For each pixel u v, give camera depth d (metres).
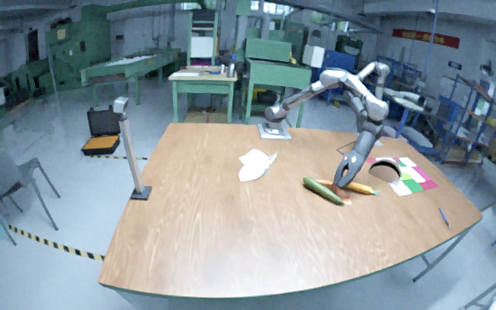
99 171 1.636
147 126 2.574
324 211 0.602
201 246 0.455
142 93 4.025
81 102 3.452
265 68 1.858
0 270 0.444
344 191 0.697
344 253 0.468
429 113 2.261
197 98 2.953
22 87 3.449
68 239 0.953
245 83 2.760
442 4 2.553
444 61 4.061
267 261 0.441
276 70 1.879
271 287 0.383
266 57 2.607
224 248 0.460
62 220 1.059
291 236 0.512
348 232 0.532
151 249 0.419
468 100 1.984
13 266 0.548
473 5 1.648
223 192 0.632
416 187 0.760
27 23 3.494
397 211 0.617
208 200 0.594
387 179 0.771
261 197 0.632
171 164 0.724
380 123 0.587
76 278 0.756
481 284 0.741
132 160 0.490
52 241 0.881
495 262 0.863
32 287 0.538
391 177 0.755
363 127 0.631
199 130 0.991
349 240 0.506
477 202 1.779
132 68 2.873
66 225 1.038
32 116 2.706
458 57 3.453
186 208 0.554
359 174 0.806
